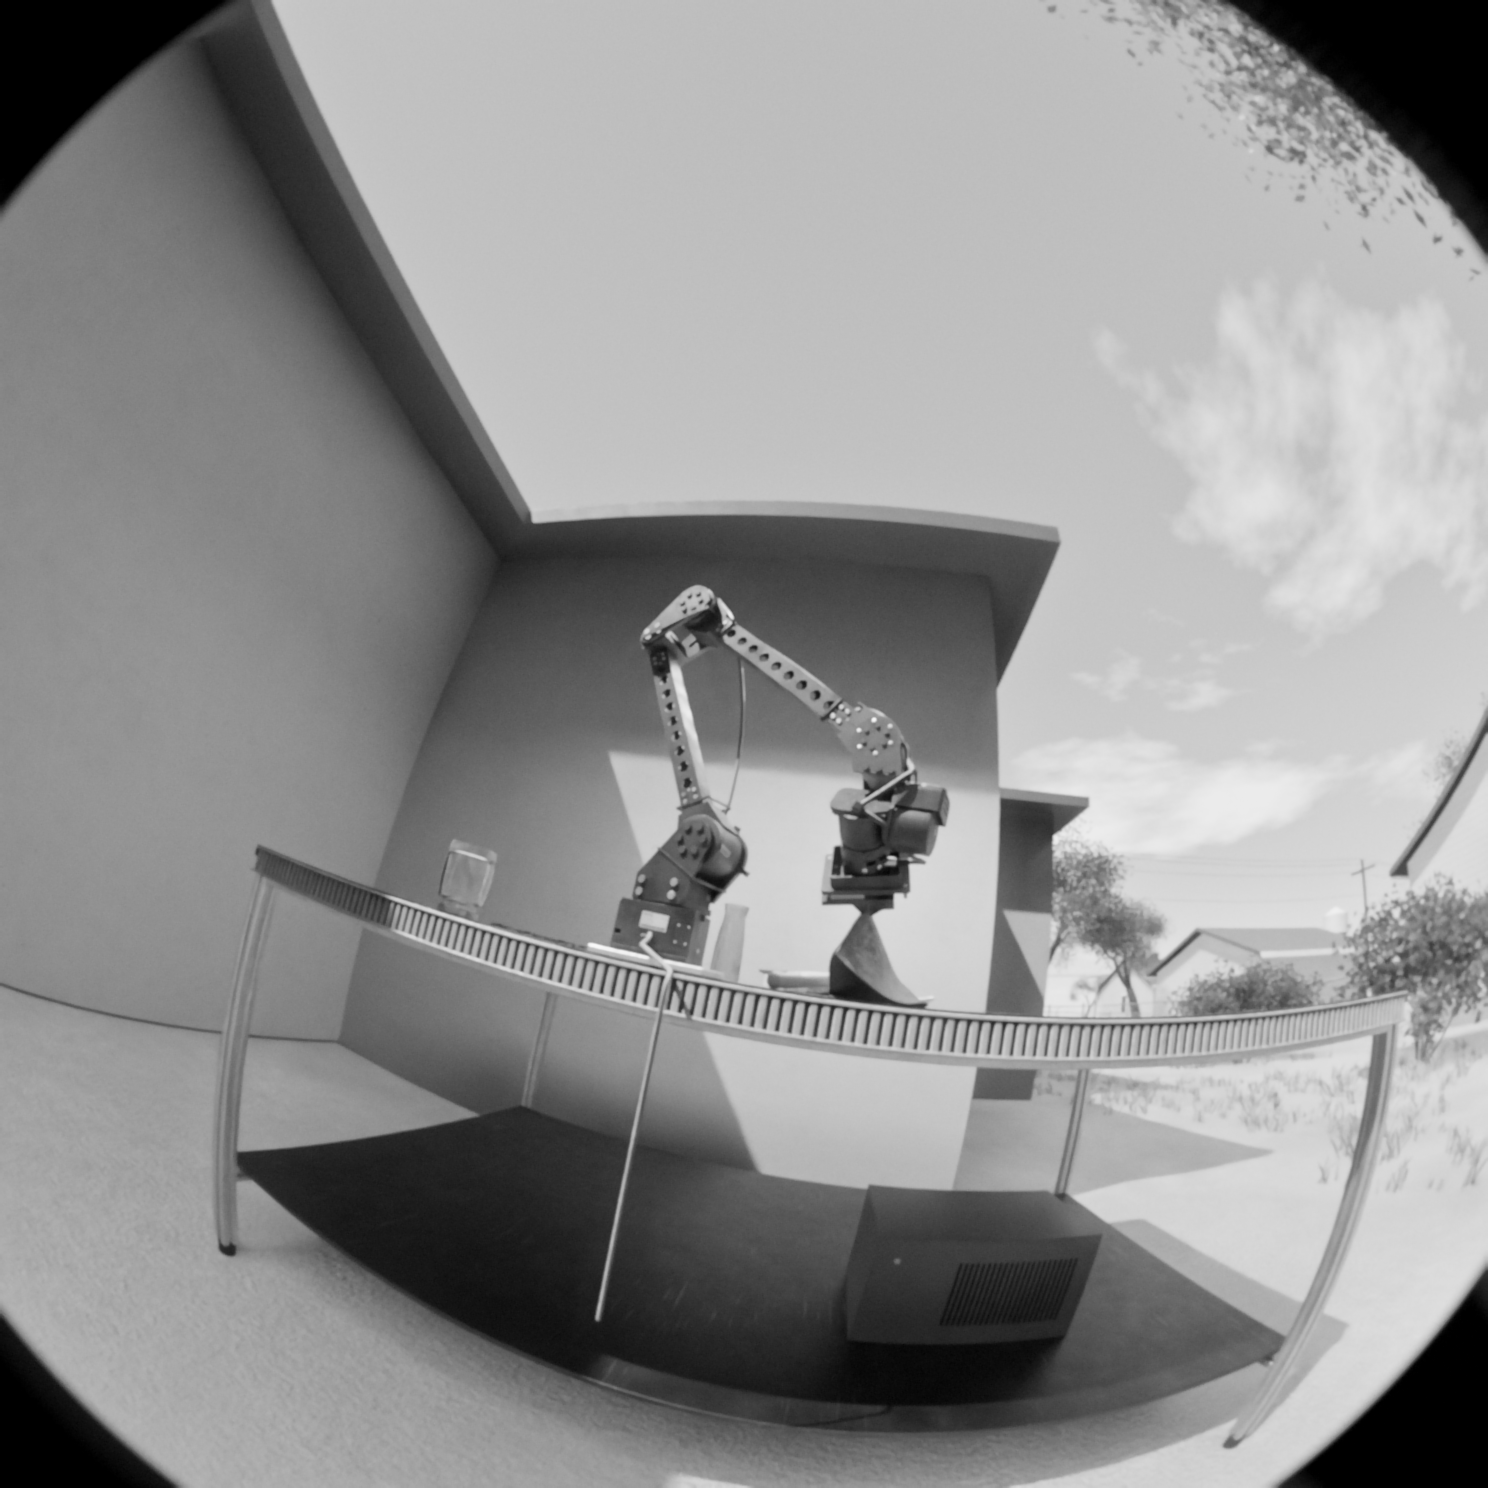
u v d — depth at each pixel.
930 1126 1.736
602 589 3.035
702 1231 0.981
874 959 0.663
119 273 0.485
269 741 1.843
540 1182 1.065
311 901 0.712
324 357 1.607
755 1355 0.517
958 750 2.324
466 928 0.614
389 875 2.529
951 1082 1.793
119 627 1.085
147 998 1.190
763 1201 1.221
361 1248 0.530
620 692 2.724
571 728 2.687
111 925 1.082
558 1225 0.867
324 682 2.111
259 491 1.550
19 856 0.718
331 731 2.187
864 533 2.616
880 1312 0.582
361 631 2.287
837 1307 0.679
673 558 3.043
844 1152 1.751
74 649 0.914
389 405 2.082
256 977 0.709
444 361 1.993
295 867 0.696
